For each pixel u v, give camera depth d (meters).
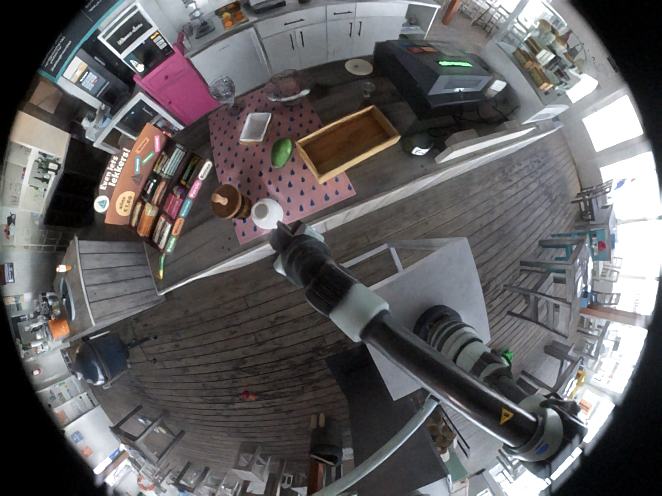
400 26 1.067
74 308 0.544
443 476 0.265
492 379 0.182
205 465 1.322
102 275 0.783
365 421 0.821
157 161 0.485
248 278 1.535
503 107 0.581
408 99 0.560
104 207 0.339
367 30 1.099
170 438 1.366
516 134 0.501
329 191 0.562
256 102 0.587
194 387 1.463
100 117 0.678
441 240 0.669
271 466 1.360
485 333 0.513
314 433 1.232
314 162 0.557
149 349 1.492
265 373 1.484
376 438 0.658
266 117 0.544
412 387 0.508
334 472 1.348
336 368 1.475
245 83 1.310
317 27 0.979
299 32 0.986
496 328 1.461
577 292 0.714
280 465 1.264
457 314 0.478
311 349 1.492
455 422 1.380
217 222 0.563
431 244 0.736
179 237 0.562
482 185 1.555
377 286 0.547
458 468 0.761
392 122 0.575
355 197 0.561
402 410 0.800
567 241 1.038
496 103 0.577
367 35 1.162
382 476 0.391
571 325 1.381
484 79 0.401
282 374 1.477
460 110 0.548
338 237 1.545
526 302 1.445
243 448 1.390
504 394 0.129
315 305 0.172
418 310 0.526
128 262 1.106
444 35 1.714
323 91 0.585
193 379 1.471
